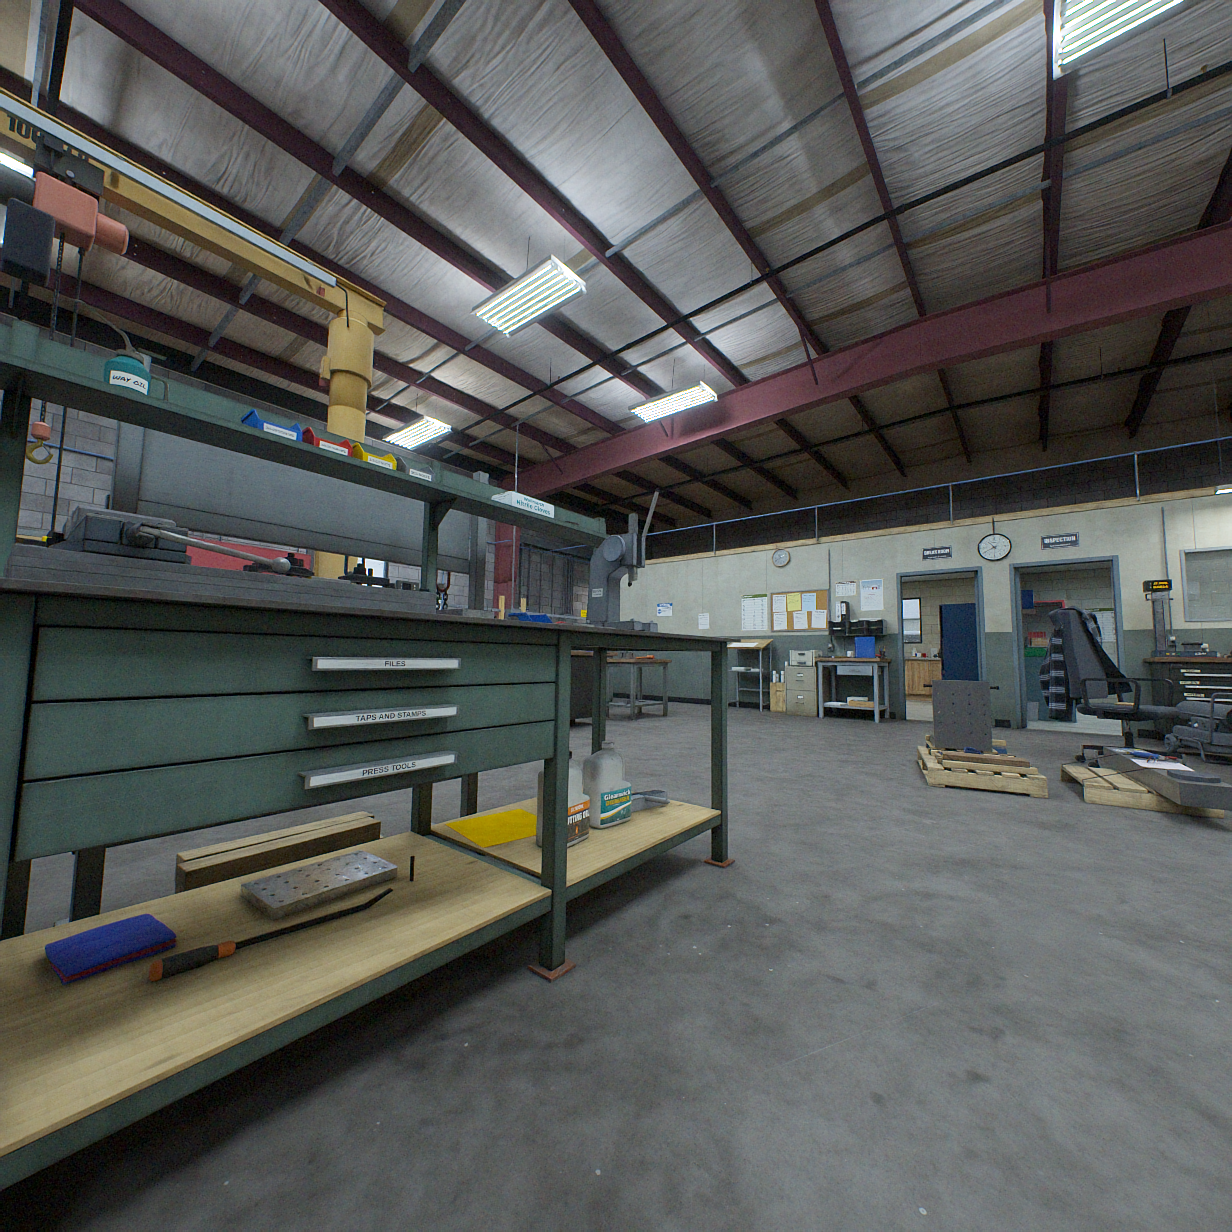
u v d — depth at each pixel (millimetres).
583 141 4420
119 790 724
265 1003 895
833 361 7147
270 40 3674
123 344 6748
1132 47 3695
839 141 4475
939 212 5143
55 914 1602
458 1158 844
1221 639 5524
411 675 1070
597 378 8000
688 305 6466
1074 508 6334
